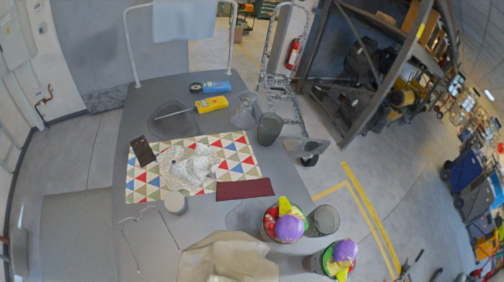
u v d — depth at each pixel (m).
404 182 1.554
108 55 1.226
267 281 0.332
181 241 0.376
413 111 2.705
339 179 1.501
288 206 0.331
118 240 0.333
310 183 1.442
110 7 0.904
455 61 1.479
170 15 0.549
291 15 1.646
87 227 0.850
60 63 0.997
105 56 1.216
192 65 2.512
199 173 0.444
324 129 1.939
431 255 0.861
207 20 0.637
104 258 0.754
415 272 0.786
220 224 0.424
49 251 0.557
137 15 1.089
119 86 1.529
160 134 0.589
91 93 1.404
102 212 0.970
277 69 2.235
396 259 0.935
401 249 0.997
